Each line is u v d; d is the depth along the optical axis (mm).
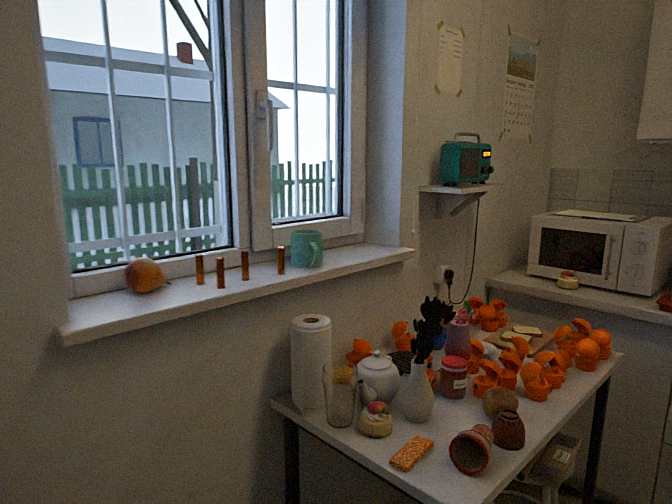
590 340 1386
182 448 1089
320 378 1185
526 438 1072
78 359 896
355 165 1537
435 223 1691
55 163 950
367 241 1654
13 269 799
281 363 1267
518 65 1946
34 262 819
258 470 1267
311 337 1155
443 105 1613
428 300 1106
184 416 1079
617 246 1768
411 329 1686
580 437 1860
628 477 1753
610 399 1758
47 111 927
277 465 1315
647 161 2043
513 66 1917
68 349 881
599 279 1829
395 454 993
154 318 938
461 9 1602
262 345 1210
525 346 1388
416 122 1522
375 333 1540
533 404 1216
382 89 1510
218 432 1154
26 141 784
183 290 1079
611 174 2148
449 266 1735
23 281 812
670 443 1638
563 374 1288
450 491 905
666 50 1699
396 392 1208
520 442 1028
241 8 1188
